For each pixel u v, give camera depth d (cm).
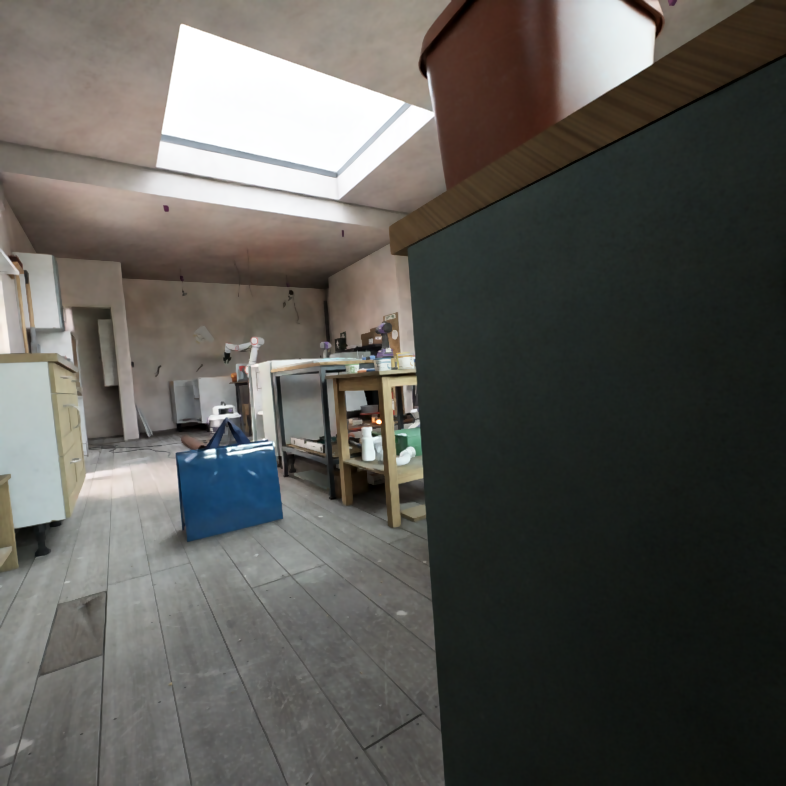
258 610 132.4
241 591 145.5
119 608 139.8
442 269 52.4
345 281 759.6
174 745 84.2
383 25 238.4
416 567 153.9
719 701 31.2
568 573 41.2
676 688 33.7
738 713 30.3
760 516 28.2
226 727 87.8
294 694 95.7
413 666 102.0
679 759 34.0
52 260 422.6
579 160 36.7
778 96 25.6
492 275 45.8
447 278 51.8
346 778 74.7
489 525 49.6
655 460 33.5
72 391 265.2
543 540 43.3
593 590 39.1
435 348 54.9
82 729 89.9
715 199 28.7
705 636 31.6
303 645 113.2
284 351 870.3
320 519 214.6
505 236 43.8
